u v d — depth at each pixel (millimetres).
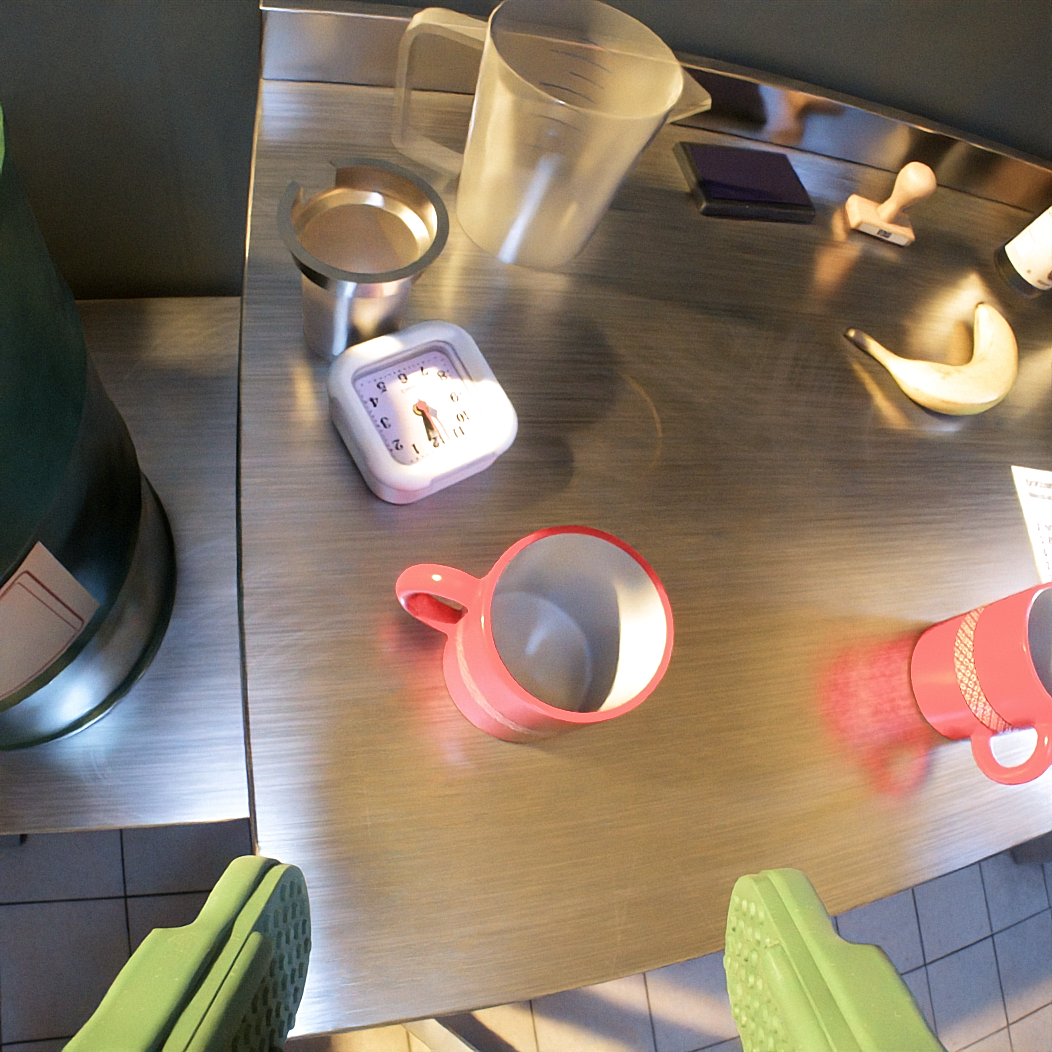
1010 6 501
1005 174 653
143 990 79
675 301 498
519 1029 1077
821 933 98
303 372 402
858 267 573
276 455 381
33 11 404
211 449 655
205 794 557
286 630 353
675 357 480
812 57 549
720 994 1181
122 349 661
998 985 1328
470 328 443
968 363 548
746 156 561
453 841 341
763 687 416
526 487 416
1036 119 623
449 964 320
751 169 556
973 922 1363
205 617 605
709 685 407
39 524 315
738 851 378
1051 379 610
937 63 557
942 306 592
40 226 583
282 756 332
